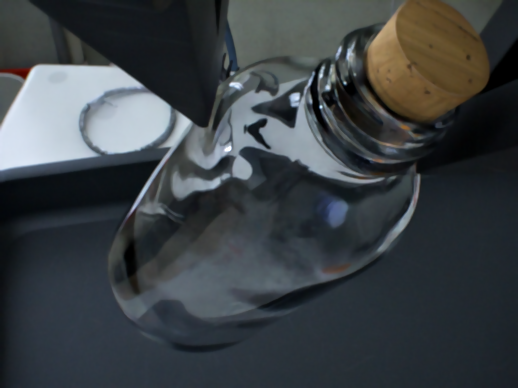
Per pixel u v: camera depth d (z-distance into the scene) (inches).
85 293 14.08
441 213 15.19
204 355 13.08
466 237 14.73
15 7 59.91
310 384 12.62
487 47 4.26
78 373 12.88
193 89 3.85
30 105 18.28
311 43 62.14
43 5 2.93
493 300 13.66
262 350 13.12
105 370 12.91
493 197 15.44
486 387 12.42
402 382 12.57
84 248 14.84
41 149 17.14
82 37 3.28
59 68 19.29
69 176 14.87
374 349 13.05
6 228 15.11
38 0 2.88
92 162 14.92
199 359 13.03
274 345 13.18
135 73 3.73
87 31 3.18
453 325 13.32
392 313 13.56
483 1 58.61
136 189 15.31
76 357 13.10
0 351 13.21
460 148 4.32
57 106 18.21
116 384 12.71
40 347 13.26
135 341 13.31
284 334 13.33
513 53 4.02
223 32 4.45
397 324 13.39
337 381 12.64
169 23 2.91
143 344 13.27
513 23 4.01
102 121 17.74
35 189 14.94
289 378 12.71
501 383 12.46
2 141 17.39
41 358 13.10
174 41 3.12
